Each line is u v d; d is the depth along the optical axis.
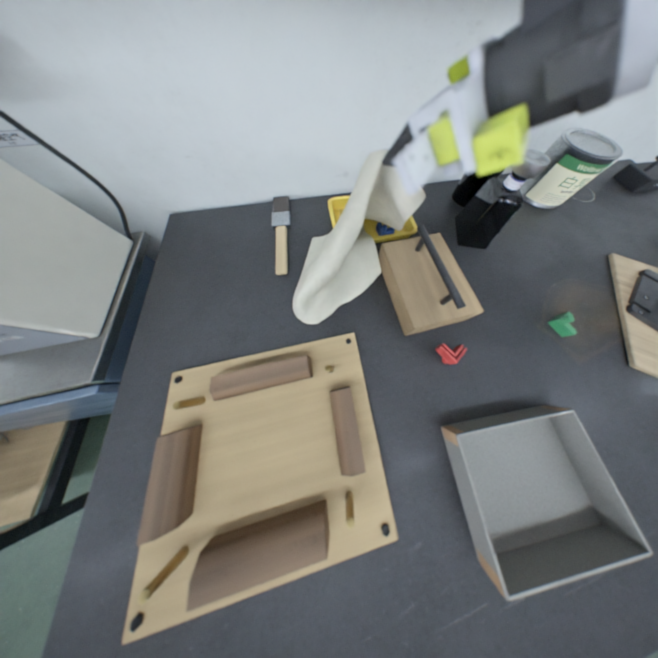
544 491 0.246
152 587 0.169
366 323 0.339
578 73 0.092
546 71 0.097
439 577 0.212
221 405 0.266
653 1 0.078
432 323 0.286
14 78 0.242
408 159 0.103
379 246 0.417
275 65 0.281
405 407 0.284
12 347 0.291
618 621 0.204
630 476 0.258
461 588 0.209
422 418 0.278
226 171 0.394
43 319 0.269
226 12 0.234
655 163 0.497
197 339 0.316
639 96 0.448
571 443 0.257
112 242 0.375
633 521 0.207
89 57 0.241
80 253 0.323
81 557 0.209
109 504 0.228
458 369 0.310
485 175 0.396
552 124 0.462
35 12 0.209
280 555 0.187
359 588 0.207
